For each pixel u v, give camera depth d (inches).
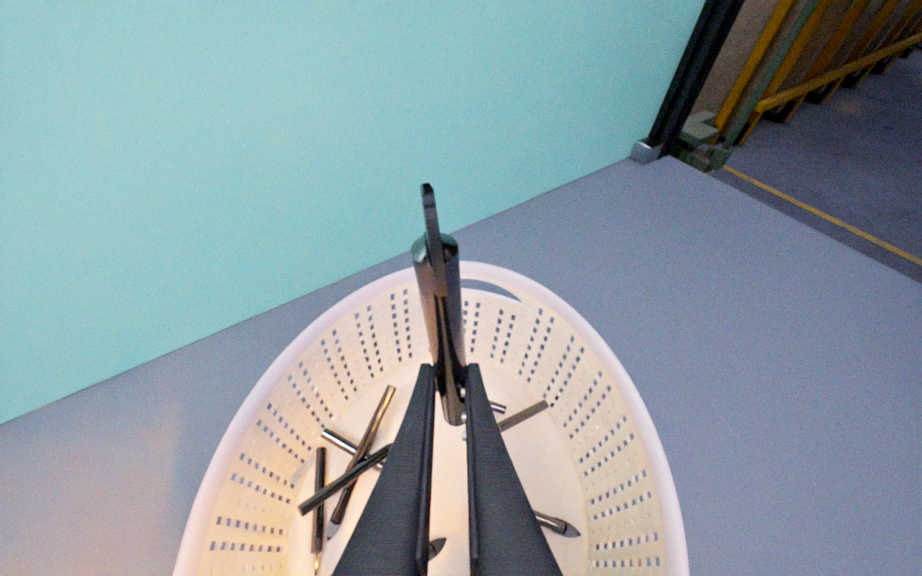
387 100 15.91
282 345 18.08
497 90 18.79
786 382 17.36
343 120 15.39
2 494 13.71
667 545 9.52
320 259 19.25
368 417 15.76
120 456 14.65
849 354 18.43
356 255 20.46
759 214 25.66
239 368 17.23
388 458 3.63
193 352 17.72
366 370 16.03
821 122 103.91
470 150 20.30
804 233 24.43
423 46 15.32
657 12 21.67
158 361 17.38
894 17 100.80
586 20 19.16
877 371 17.84
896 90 120.11
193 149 13.08
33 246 12.28
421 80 16.20
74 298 13.95
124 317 15.45
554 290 20.75
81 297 14.06
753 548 13.12
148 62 11.06
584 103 23.10
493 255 22.47
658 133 29.33
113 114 11.35
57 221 12.22
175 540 12.91
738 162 89.03
